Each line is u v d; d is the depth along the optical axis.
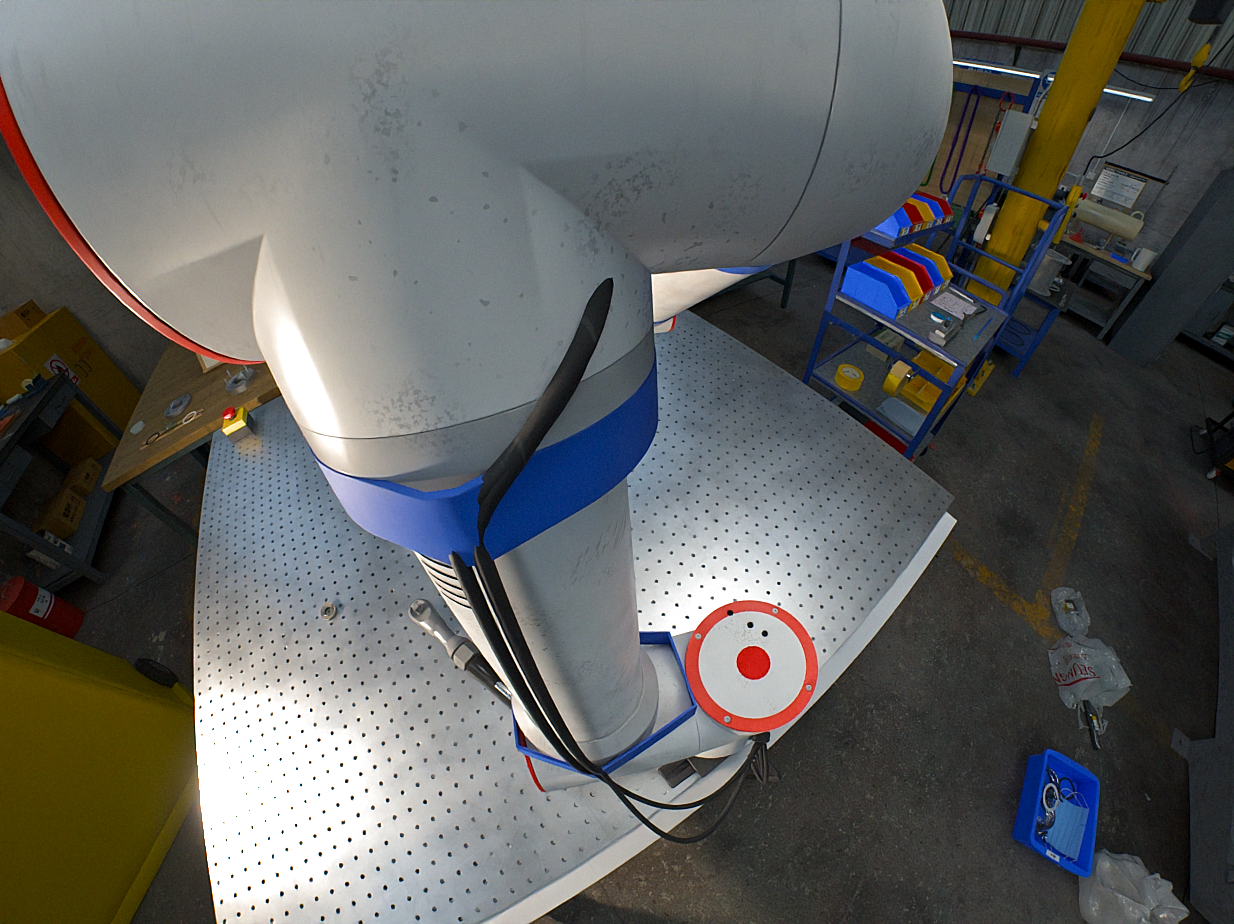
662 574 0.631
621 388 0.098
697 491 0.734
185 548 1.650
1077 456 1.772
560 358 0.081
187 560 1.600
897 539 0.633
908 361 1.159
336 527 0.708
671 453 0.797
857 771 1.000
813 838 0.886
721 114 0.056
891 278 1.199
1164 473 1.604
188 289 0.054
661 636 0.340
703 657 0.317
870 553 0.622
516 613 0.137
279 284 0.058
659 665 0.321
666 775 0.412
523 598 0.132
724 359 0.994
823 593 0.585
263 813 0.370
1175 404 2.047
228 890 0.296
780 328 2.691
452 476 0.084
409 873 0.345
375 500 0.088
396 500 0.083
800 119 0.058
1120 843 0.641
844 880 0.788
